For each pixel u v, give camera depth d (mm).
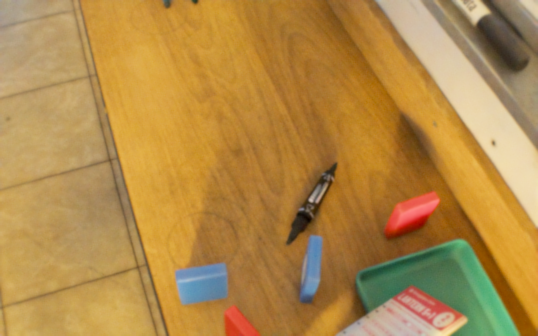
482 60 408
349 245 564
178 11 757
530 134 379
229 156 620
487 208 552
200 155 618
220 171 607
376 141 645
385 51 667
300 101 673
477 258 539
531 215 514
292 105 669
